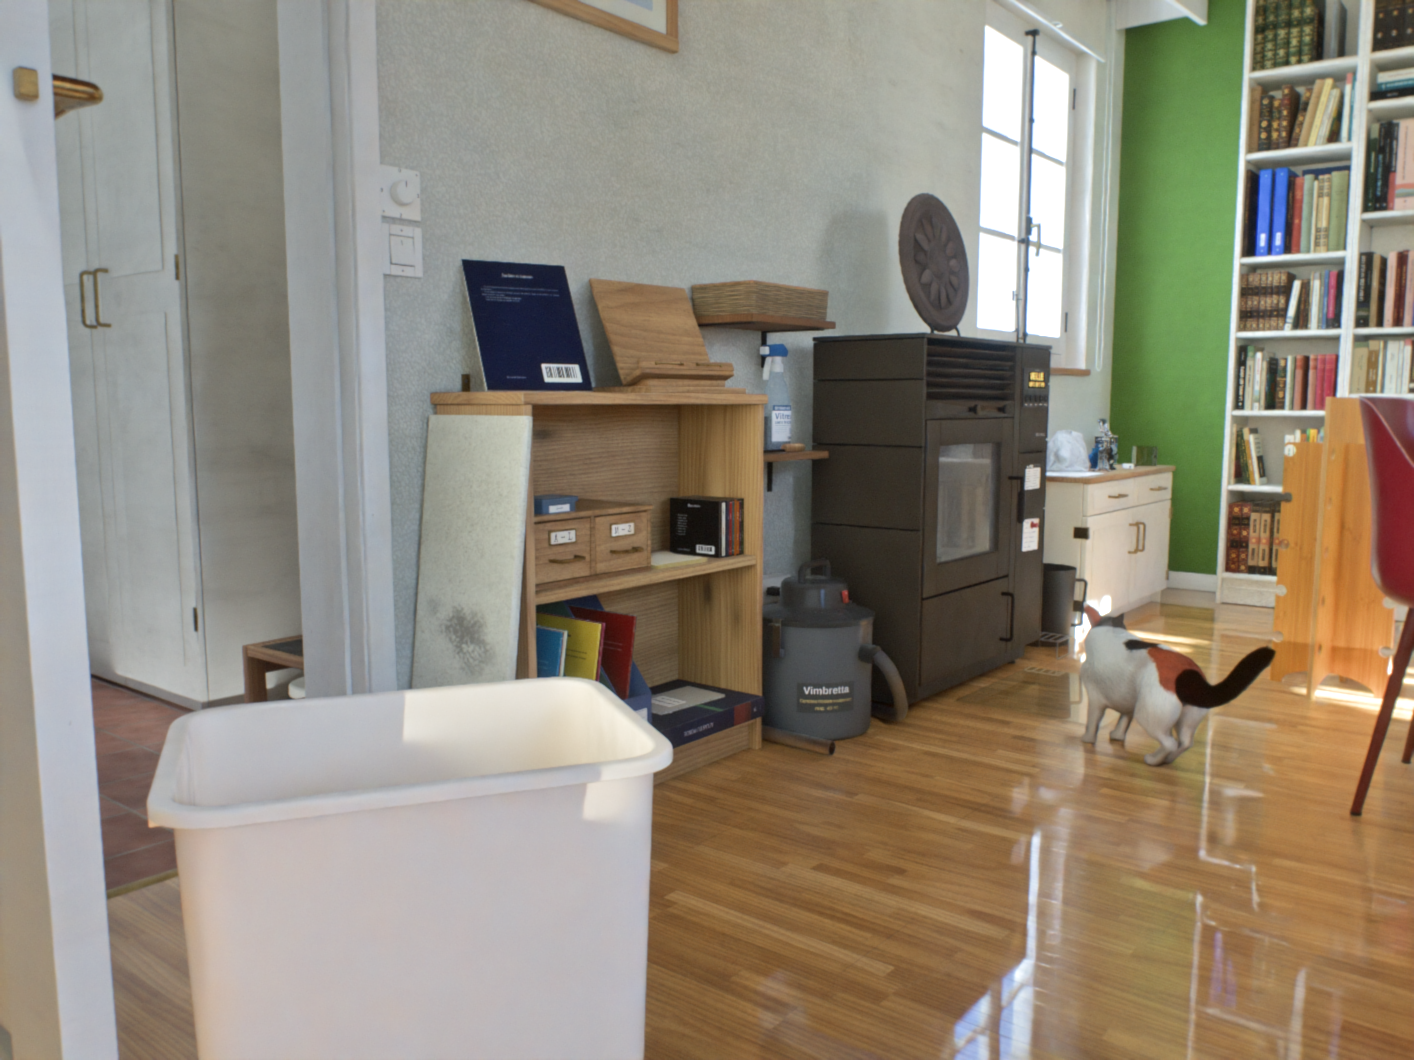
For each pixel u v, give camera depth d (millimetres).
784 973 1548
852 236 3162
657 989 1505
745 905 1758
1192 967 1561
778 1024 1420
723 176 2696
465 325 2130
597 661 2140
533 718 1145
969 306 3760
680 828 2076
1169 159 4627
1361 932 1662
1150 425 4779
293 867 816
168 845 1986
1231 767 2422
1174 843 2004
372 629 2008
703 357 2511
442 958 869
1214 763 2449
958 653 2967
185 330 2684
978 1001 1474
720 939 1646
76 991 840
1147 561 4206
